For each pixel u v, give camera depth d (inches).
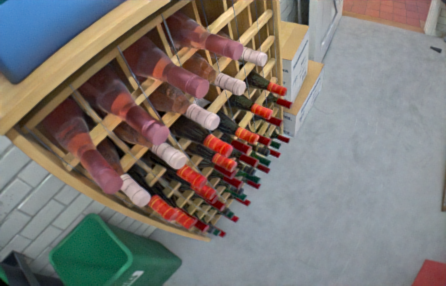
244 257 26.76
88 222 18.22
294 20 67.66
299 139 47.26
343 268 21.25
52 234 13.94
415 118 43.30
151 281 18.25
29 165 13.59
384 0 90.35
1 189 10.00
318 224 30.21
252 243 29.11
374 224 26.84
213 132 25.32
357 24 79.00
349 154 41.30
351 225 28.23
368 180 35.06
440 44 61.29
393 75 56.34
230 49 15.33
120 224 24.34
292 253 26.24
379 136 42.75
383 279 16.46
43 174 14.86
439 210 23.12
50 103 9.01
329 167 39.99
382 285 15.43
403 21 75.84
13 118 6.48
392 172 34.65
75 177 9.92
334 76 61.00
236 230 31.73
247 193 38.35
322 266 22.73
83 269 14.42
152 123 10.75
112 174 8.36
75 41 10.38
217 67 22.29
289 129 46.77
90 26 11.53
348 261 22.18
